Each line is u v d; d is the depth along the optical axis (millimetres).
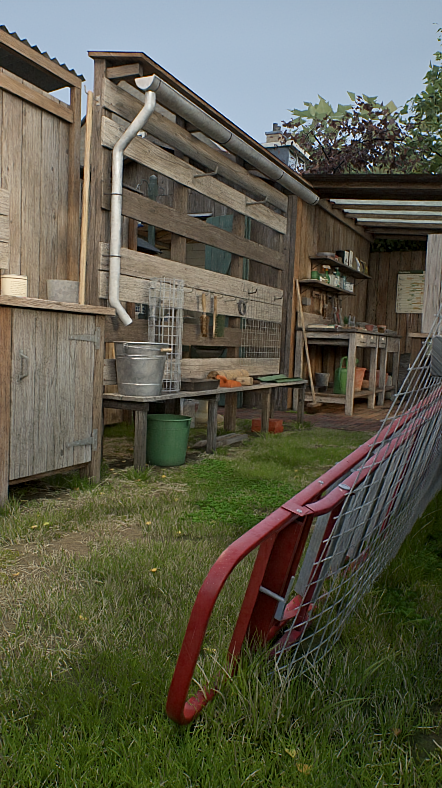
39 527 2271
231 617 1563
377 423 5991
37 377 2559
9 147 3476
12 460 2469
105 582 1743
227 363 4611
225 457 3832
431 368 1094
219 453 3872
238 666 1307
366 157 13214
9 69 3772
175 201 3931
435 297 4638
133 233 4860
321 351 7673
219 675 1272
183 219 3905
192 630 1034
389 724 1175
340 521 1606
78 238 3976
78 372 2787
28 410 2527
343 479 1598
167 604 1637
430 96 13625
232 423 4809
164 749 1069
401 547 2153
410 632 1513
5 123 3440
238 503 2632
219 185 4301
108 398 3237
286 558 1311
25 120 3568
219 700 1209
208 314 6978
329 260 7108
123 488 2925
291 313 6656
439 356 1087
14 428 2466
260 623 1354
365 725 1157
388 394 8858
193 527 2279
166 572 1877
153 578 1820
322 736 1108
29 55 3510
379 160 13724
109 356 4776
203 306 4083
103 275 3229
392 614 1622
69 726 1111
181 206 3915
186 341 4047
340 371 6686
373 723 1188
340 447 4445
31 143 3620
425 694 1289
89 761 1014
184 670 1049
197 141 3991
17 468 2496
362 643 1435
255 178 4822
